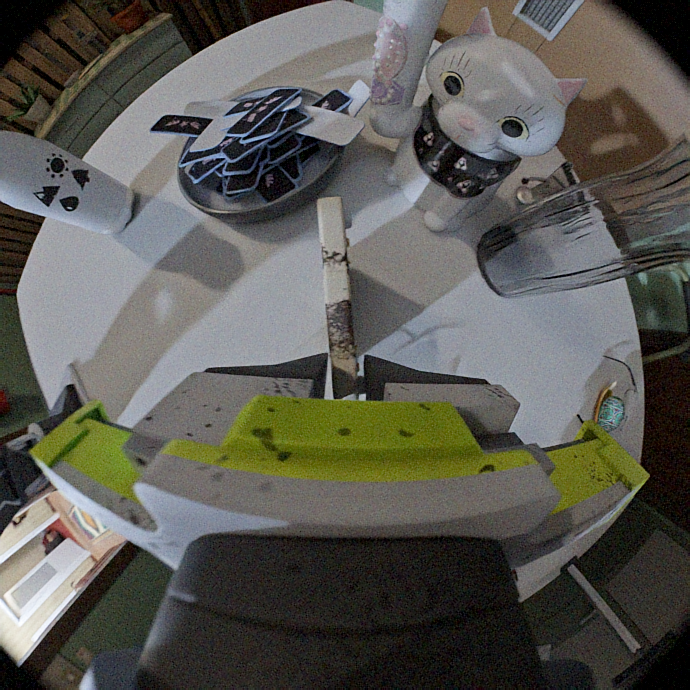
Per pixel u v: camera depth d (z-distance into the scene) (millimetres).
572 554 272
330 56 159
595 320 201
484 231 194
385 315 208
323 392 98
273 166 159
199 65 154
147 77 372
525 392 215
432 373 76
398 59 62
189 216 197
